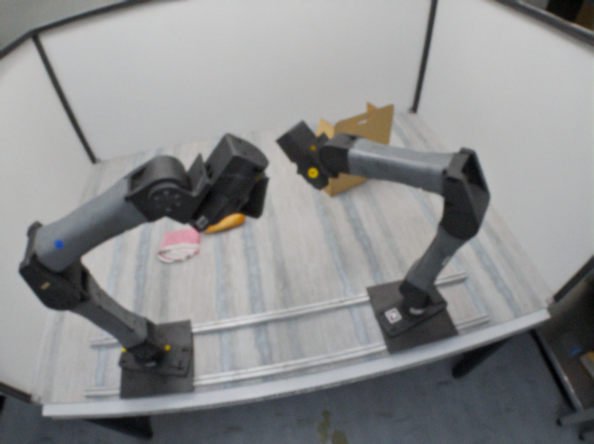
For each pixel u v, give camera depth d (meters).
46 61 0.964
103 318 0.531
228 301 0.879
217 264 0.961
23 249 0.808
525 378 1.318
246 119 1.359
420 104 1.407
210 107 1.285
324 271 0.927
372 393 1.358
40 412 1.293
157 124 1.290
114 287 0.920
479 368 1.381
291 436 1.258
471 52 0.981
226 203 0.450
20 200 0.821
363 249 0.970
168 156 0.411
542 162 0.795
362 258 0.949
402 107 1.444
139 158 1.338
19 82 0.833
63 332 0.822
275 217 1.072
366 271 0.919
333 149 0.587
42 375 0.735
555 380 1.287
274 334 0.811
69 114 1.143
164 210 0.401
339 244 0.987
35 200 0.898
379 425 1.265
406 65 1.287
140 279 0.936
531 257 0.897
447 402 1.299
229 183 0.421
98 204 0.397
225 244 1.009
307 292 0.886
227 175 0.411
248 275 0.931
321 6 1.061
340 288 0.889
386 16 1.118
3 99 0.758
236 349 0.789
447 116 1.220
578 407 1.046
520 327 0.773
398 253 0.953
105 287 0.921
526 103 0.805
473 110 1.053
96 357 0.776
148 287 0.917
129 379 0.714
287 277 0.920
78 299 0.451
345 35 1.157
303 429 1.275
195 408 0.726
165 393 0.694
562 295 0.762
